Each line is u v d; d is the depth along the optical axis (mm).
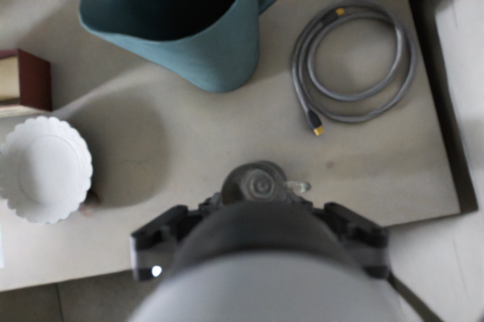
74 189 366
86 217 381
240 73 306
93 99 384
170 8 304
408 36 320
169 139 366
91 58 386
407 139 324
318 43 341
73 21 391
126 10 242
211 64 243
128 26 248
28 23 402
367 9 334
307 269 53
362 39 334
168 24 313
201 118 361
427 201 320
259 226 80
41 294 1339
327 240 83
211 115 359
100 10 216
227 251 69
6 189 375
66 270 384
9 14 407
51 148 378
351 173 332
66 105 390
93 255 379
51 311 1329
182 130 364
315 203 338
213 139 358
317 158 338
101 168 380
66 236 385
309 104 341
